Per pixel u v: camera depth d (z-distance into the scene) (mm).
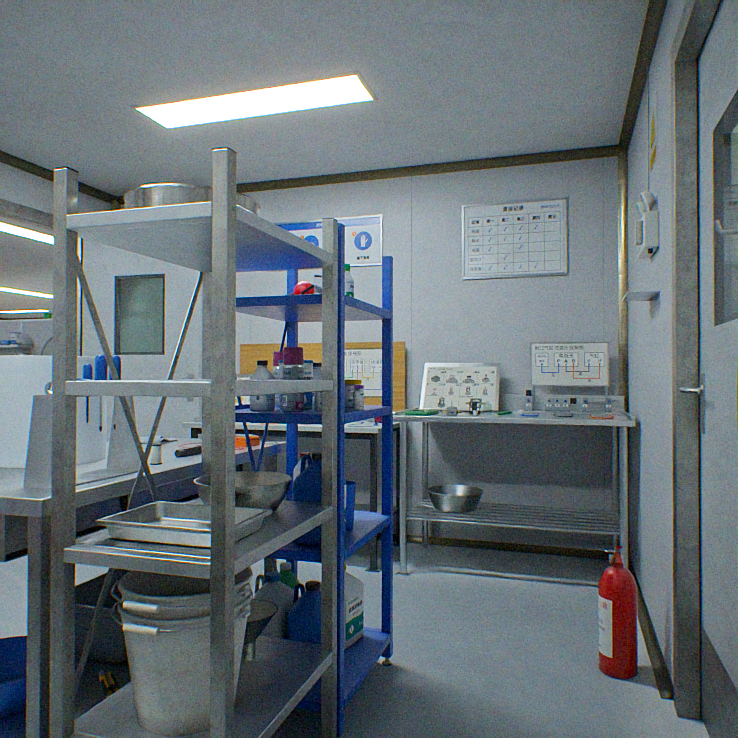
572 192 3722
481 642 2481
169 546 1318
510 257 3822
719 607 1686
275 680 1557
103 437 1928
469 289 3901
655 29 2367
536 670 2246
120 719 1379
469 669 2253
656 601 2448
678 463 1948
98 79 2819
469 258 3898
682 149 1956
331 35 2451
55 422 1314
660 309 2321
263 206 4343
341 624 1788
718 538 1695
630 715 1949
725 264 1715
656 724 1899
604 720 1921
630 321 3449
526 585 3156
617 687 2124
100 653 1871
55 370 1316
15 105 3092
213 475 1198
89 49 2559
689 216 1948
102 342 1456
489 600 2945
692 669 1929
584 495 3680
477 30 2414
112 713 1404
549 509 3586
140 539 1348
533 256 3780
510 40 2486
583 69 2720
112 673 1769
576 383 3620
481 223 3878
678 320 1953
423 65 2687
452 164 3921
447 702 2025
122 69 2726
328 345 1736
